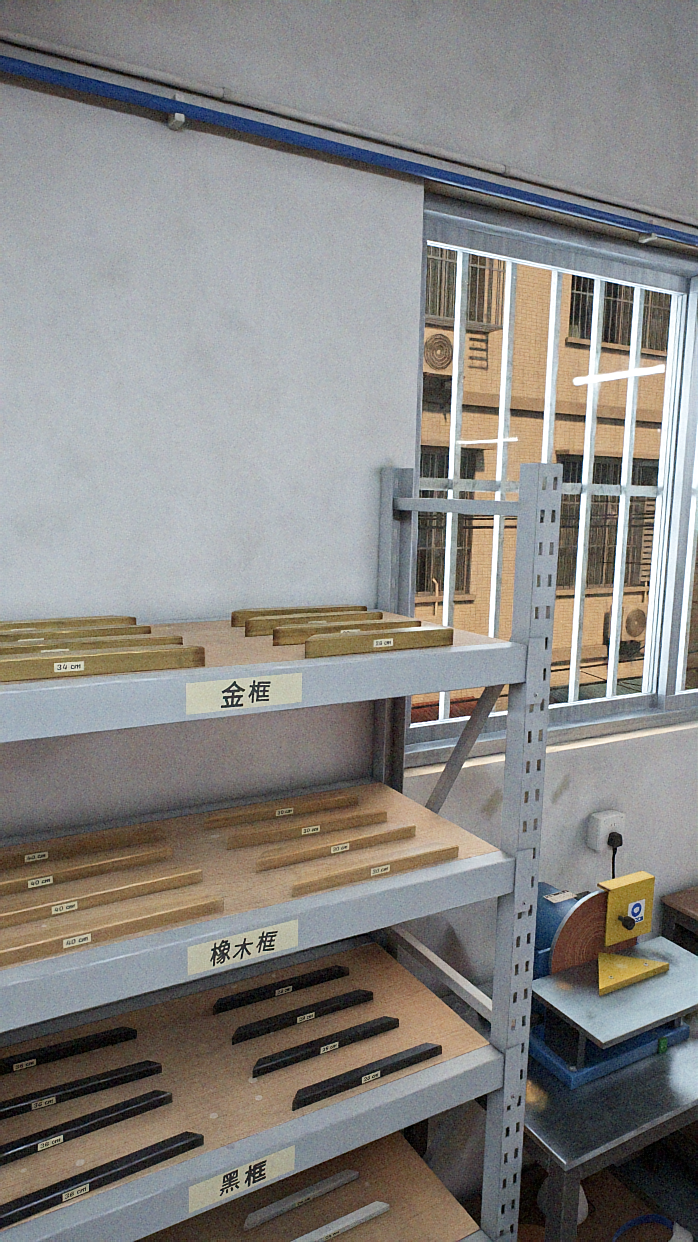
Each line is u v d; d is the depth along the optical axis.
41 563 1.386
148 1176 1.159
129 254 1.387
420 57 1.599
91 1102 1.297
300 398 1.574
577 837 2.114
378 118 1.574
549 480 1.301
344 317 1.596
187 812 1.538
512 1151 1.473
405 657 1.213
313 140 1.470
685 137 1.966
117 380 1.406
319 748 1.701
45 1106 1.284
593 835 2.110
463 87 1.655
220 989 1.599
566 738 2.116
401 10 1.567
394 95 1.584
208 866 1.320
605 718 2.214
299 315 1.550
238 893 1.234
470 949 1.985
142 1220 1.127
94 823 1.477
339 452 1.631
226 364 1.495
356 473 1.656
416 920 1.890
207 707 1.070
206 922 1.148
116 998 1.065
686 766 2.288
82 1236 1.087
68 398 1.371
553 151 1.784
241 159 1.457
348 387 1.621
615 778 2.153
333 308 1.582
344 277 1.585
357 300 1.605
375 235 1.604
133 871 1.297
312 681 1.142
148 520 1.464
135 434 1.433
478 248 1.833
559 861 2.093
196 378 1.471
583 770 2.091
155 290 1.416
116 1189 1.136
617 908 1.780
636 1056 1.723
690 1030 1.834
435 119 1.634
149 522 1.466
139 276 1.400
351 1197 1.574
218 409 1.499
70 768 1.457
